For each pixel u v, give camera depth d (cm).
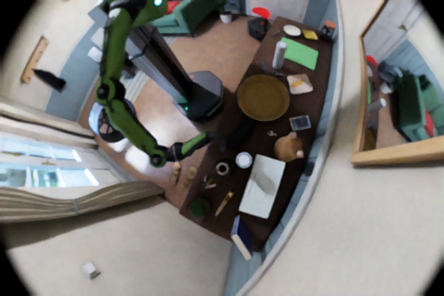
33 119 59.8
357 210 18.1
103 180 119.5
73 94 158.8
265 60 63.1
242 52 153.3
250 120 56.8
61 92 129.7
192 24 142.7
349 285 9.6
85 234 44.0
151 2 31.6
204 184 59.7
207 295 51.2
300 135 56.8
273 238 49.2
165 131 154.8
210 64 157.2
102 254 41.7
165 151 42.4
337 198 26.3
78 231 41.5
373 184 16.6
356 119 28.4
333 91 48.5
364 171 20.4
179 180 145.7
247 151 59.4
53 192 44.7
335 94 43.4
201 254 87.0
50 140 87.5
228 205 57.9
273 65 60.7
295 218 39.4
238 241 38.8
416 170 7.5
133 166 157.0
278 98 59.3
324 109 54.4
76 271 21.8
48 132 84.6
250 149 59.3
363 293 6.2
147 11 34.4
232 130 61.3
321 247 22.4
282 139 52.4
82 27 98.6
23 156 34.8
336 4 52.3
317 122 56.1
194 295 48.3
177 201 143.5
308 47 59.6
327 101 53.1
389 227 9.3
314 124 56.3
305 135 56.4
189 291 49.9
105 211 72.7
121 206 90.4
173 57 88.8
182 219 124.9
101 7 21.6
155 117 159.4
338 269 14.2
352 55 34.3
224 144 44.9
